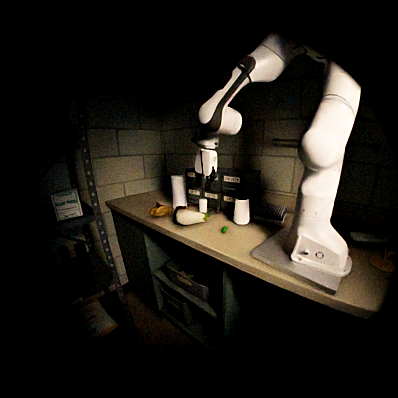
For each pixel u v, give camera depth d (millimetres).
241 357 989
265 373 882
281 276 471
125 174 1280
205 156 681
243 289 848
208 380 852
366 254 555
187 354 1004
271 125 914
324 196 440
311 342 702
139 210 997
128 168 1289
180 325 1111
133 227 1055
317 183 460
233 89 453
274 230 754
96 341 868
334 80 337
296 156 885
